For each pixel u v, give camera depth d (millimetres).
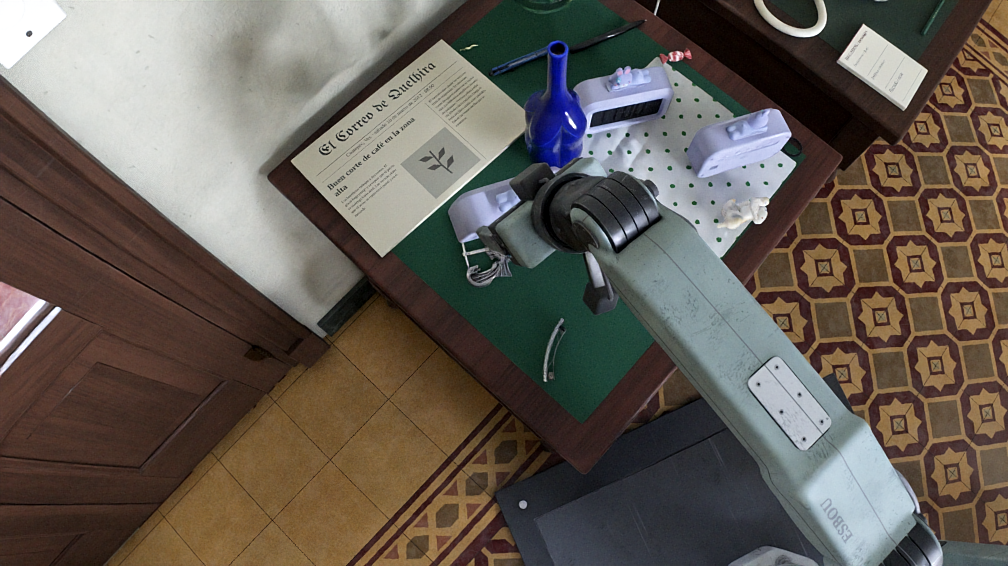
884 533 432
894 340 1569
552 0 985
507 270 865
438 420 1514
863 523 429
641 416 1517
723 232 883
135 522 1387
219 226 937
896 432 1499
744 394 440
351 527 1439
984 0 975
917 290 1609
